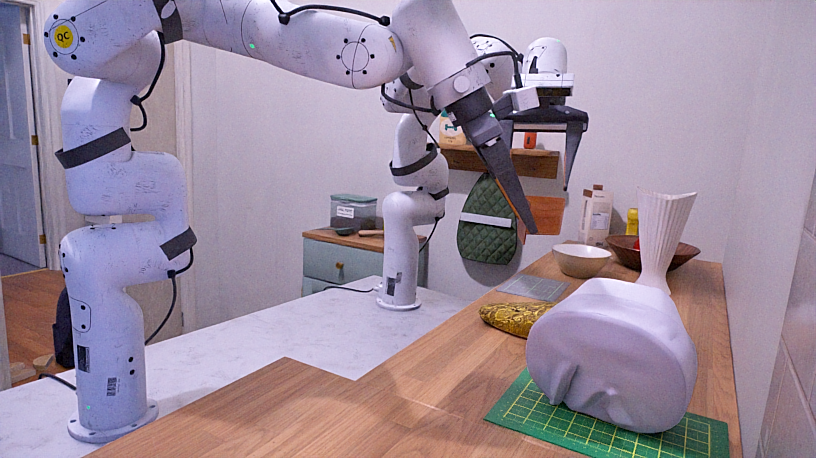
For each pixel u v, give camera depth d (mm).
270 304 2654
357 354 1103
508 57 895
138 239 761
